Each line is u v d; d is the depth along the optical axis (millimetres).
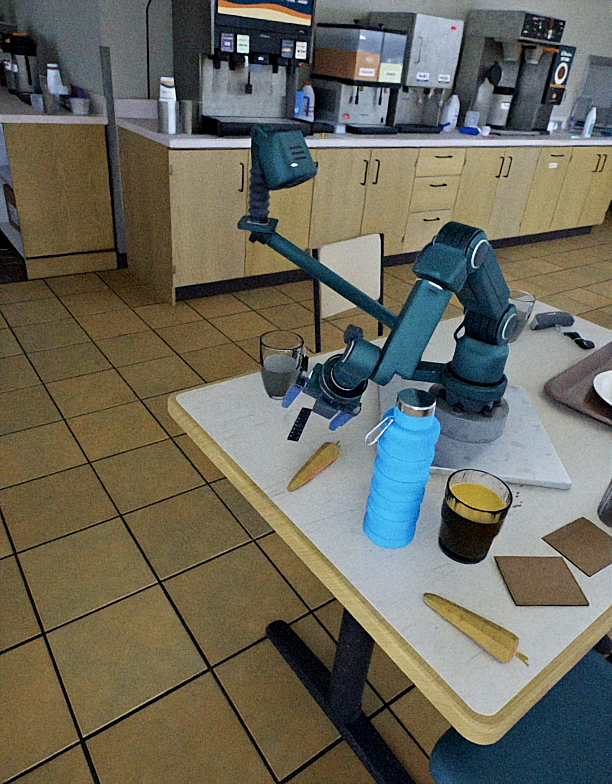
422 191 3982
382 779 1195
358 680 1205
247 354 2850
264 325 3160
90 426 2214
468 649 660
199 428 989
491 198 4463
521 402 1137
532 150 4490
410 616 692
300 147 827
